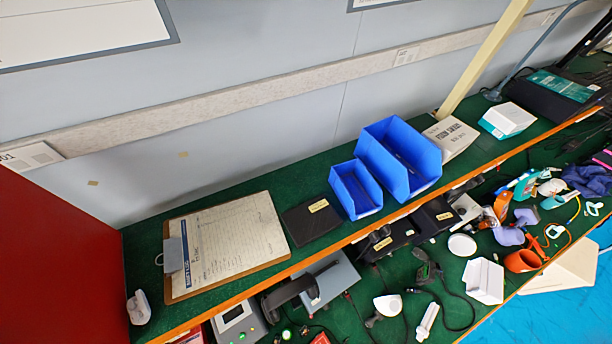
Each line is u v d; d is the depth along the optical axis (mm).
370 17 528
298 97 610
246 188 694
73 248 418
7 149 376
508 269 925
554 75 971
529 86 935
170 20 277
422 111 1012
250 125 605
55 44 246
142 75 401
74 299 375
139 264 552
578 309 1447
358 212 647
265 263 556
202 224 614
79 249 431
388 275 902
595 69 1192
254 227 612
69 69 350
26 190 373
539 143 1383
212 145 596
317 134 776
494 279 825
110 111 421
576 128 1476
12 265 304
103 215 603
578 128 1477
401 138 747
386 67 657
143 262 555
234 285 528
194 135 547
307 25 472
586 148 1364
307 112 670
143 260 558
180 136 531
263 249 576
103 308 427
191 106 469
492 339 1343
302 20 459
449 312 828
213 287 522
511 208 1100
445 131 745
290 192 688
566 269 1174
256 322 703
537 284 1356
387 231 652
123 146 484
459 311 830
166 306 500
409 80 788
